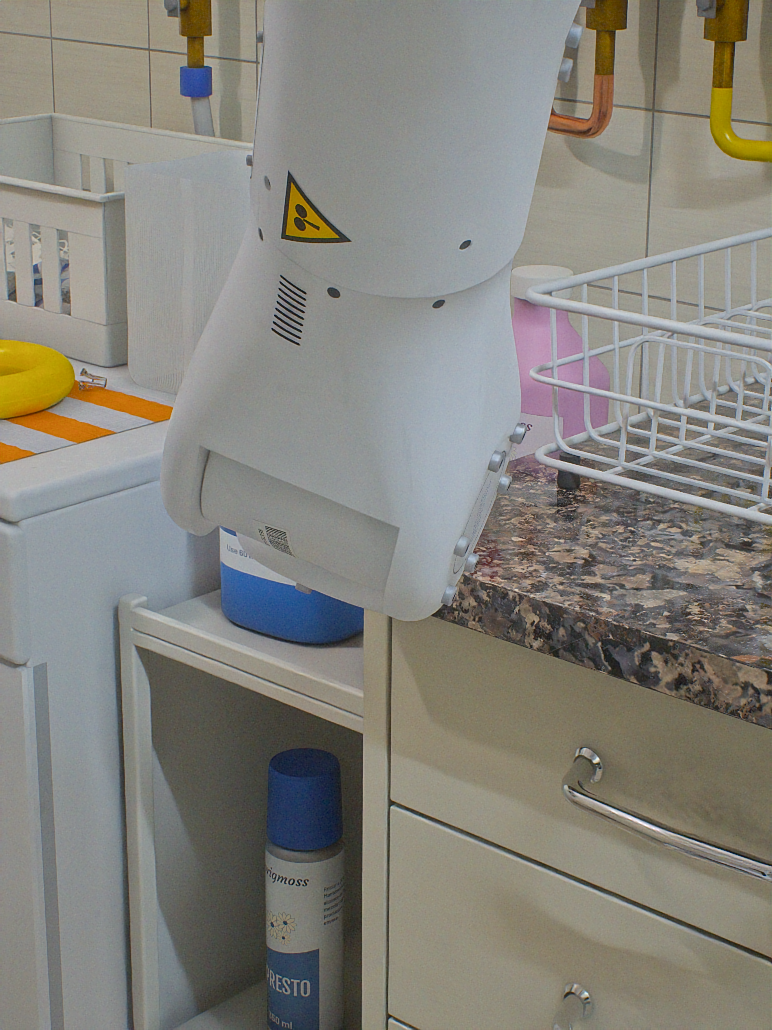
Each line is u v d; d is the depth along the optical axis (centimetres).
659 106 167.2
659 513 119.6
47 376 155.2
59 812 147.6
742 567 111.2
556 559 112.2
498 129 54.3
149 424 153.7
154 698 152.1
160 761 154.0
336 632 142.1
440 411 61.7
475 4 50.4
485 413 63.5
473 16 50.7
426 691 119.6
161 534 149.0
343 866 155.3
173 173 163.1
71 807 148.4
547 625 106.8
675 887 110.4
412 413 61.4
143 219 158.9
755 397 135.1
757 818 105.6
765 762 104.5
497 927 120.1
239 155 167.9
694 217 167.4
